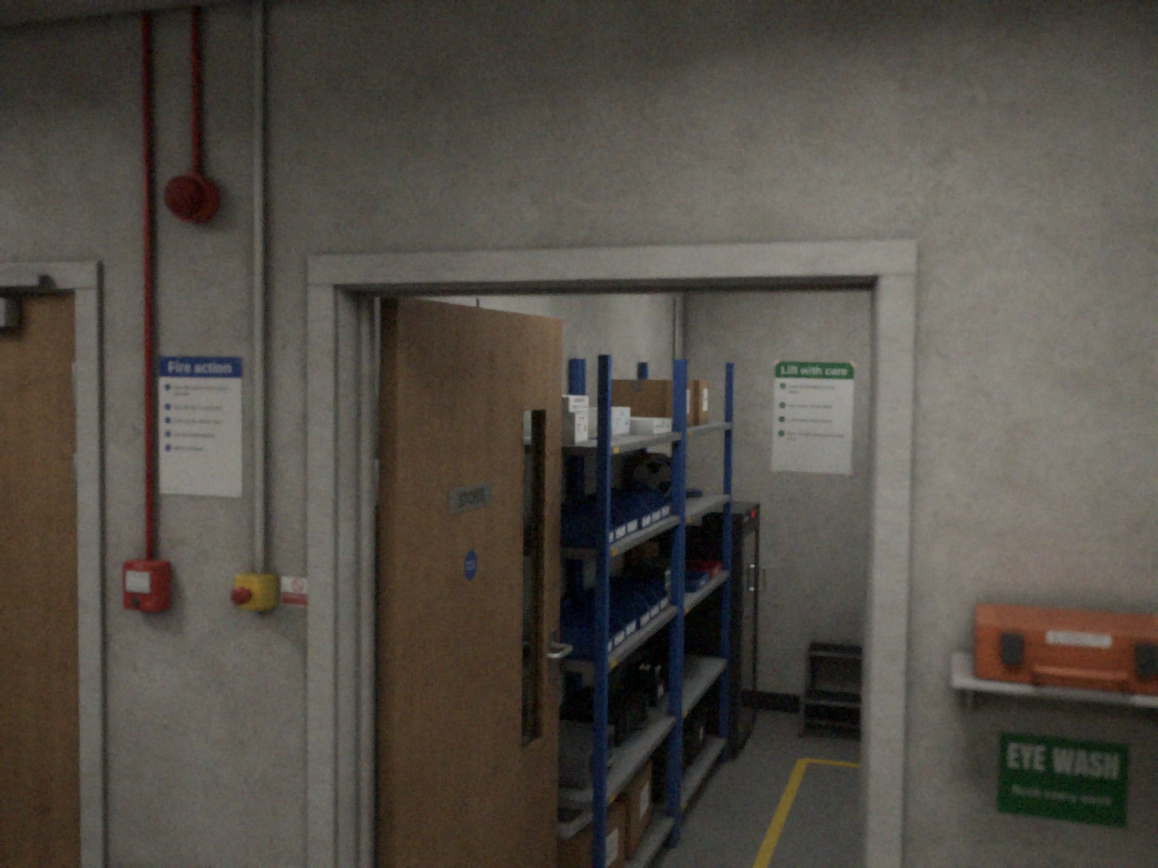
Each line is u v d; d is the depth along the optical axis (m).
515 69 2.162
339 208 2.296
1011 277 1.895
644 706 4.291
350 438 2.360
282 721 2.390
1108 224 1.844
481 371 2.863
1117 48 1.829
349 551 2.368
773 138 2.011
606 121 2.108
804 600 6.157
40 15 2.447
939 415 1.941
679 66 2.060
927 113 1.926
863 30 1.954
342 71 2.280
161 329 2.447
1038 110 1.871
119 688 2.523
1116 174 1.837
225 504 2.413
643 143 2.087
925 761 1.972
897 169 1.946
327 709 2.337
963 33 1.903
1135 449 1.845
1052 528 1.890
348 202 2.288
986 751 1.939
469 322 2.787
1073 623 1.756
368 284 2.282
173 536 2.459
